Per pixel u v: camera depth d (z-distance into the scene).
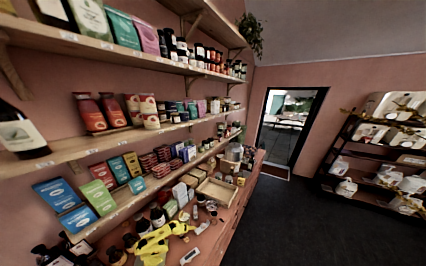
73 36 0.328
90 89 0.539
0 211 0.435
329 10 1.250
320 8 1.252
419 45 1.338
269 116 9.621
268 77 2.183
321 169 2.398
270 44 1.753
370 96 1.619
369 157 1.811
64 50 0.399
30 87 0.417
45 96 0.447
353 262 1.286
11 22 0.258
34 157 0.362
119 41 0.433
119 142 0.494
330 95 1.894
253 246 1.409
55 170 0.519
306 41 1.592
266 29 1.574
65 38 0.319
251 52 1.904
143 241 0.562
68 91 0.489
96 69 0.538
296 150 2.729
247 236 1.507
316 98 2.200
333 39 1.492
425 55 1.381
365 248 1.405
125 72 0.628
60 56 0.451
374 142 1.603
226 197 1.052
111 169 0.669
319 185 2.149
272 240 1.469
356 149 2.015
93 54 0.437
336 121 1.989
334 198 2.078
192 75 0.908
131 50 0.443
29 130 0.335
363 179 1.854
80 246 0.609
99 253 0.681
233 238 1.484
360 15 1.227
